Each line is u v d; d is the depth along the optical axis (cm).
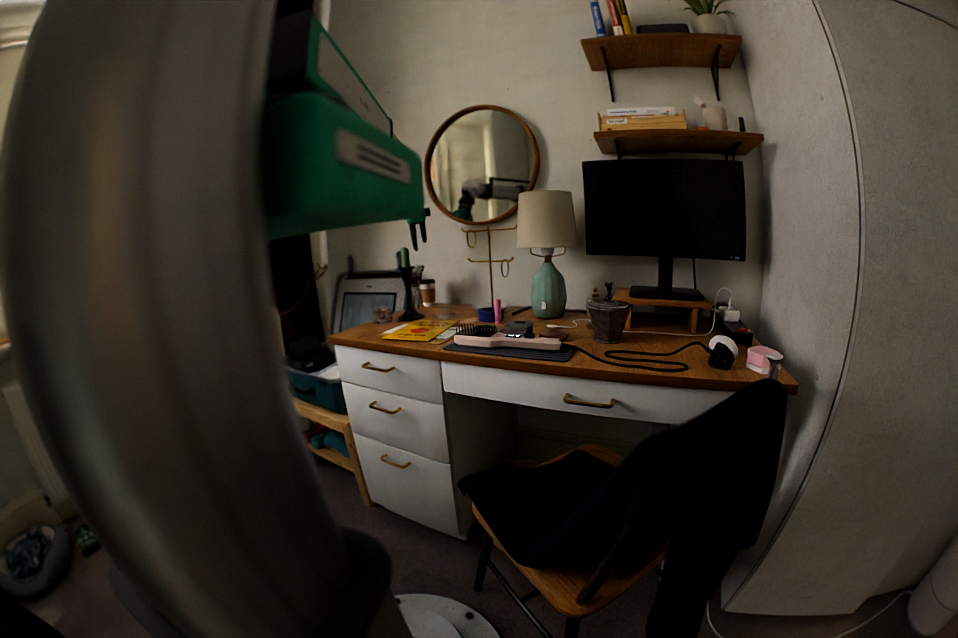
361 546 24.8
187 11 6.8
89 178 5.7
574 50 90.6
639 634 57.5
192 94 9.2
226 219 12.9
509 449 130.3
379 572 22.0
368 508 119.2
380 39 122.8
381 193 28.0
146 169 8.1
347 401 102.8
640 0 72.4
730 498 21.1
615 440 120.8
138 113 6.9
